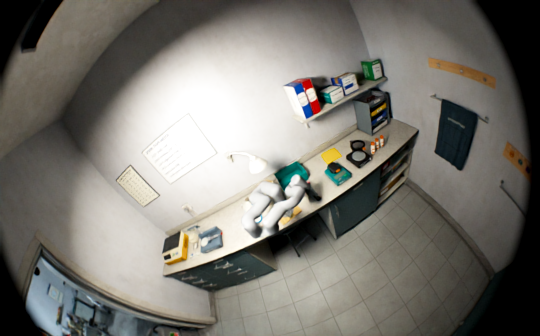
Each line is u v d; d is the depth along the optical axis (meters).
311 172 1.403
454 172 0.672
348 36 0.994
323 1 0.791
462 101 0.386
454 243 0.596
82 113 0.766
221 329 1.194
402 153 1.232
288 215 1.128
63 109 0.603
